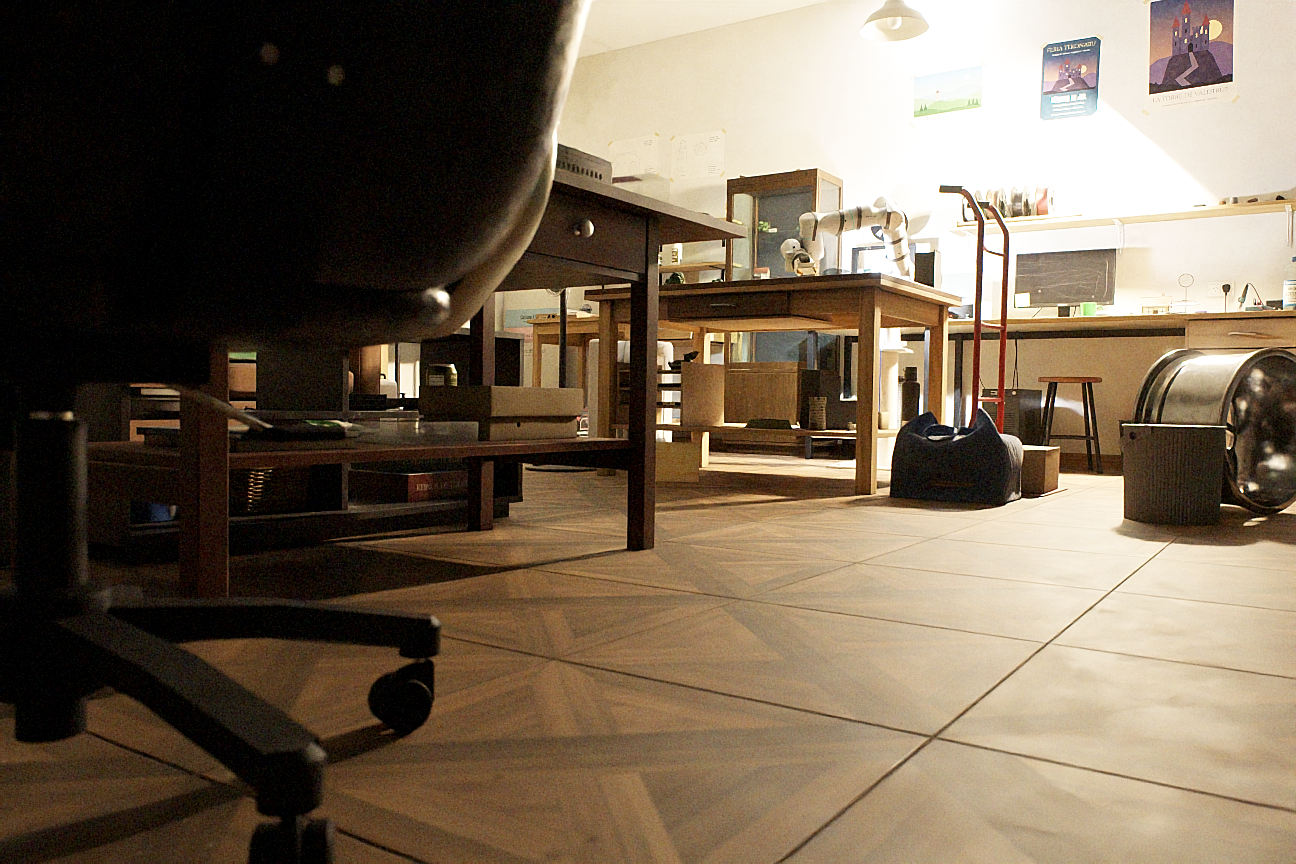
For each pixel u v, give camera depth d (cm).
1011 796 83.3
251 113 57.6
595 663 122.9
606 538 233.2
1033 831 76.5
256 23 55.9
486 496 244.0
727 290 380.2
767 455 603.0
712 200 671.3
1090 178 538.5
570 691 111.0
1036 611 158.3
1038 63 552.7
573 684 113.7
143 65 54.1
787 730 99.0
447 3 66.2
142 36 53.4
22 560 77.7
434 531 240.6
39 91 51.2
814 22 627.7
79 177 54.9
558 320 670.5
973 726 101.2
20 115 51.2
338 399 231.2
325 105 60.9
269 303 63.1
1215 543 241.5
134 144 55.9
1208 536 254.5
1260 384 328.4
